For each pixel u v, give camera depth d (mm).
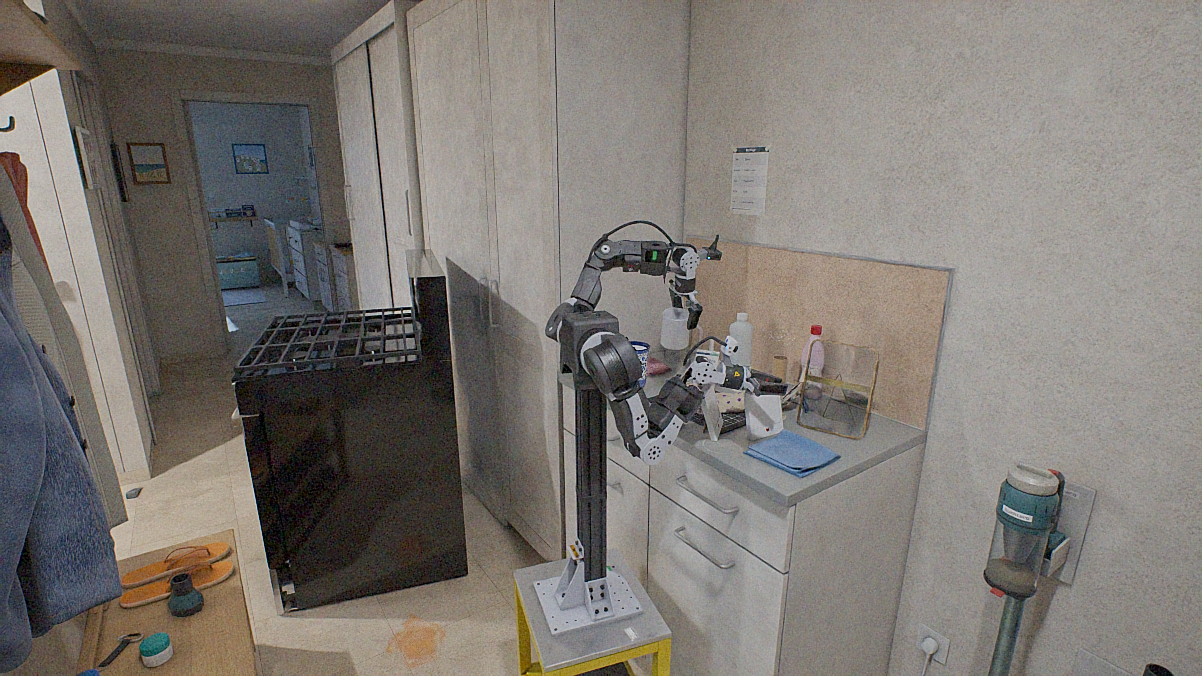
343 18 3789
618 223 2026
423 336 2047
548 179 1867
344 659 1957
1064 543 1283
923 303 1495
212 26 3962
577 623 1460
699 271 2147
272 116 8167
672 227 2166
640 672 1907
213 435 3620
